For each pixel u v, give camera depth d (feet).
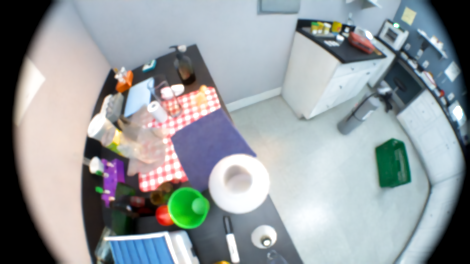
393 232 2.245
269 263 0.752
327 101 4.036
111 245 0.492
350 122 3.990
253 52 3.421
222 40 2.792
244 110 5.247
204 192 1.108
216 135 1.351
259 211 1.017
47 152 0.443
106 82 1.709
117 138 1.079
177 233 0.781
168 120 1.497
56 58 0.541
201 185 1.111
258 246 0.842
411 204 2.533
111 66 1.949
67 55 0.733
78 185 0.749
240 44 3.065
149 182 1.130
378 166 3.731
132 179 1.143
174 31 2.147
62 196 0.481
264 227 0.920
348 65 2.597
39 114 0.377
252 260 0.796
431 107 2.398
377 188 3.341
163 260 0.526
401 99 5.022
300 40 3.202
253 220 0.980
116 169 1.066
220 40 2.773
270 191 3.753
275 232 0.916
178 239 0.745
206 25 2.333
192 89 1.750
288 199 3.597
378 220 2.720
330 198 3.470
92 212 0.761
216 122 1.427
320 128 4.753
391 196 3.035
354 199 3.321
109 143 0.999
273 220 0.971
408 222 2.173
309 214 3.304
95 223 0.721
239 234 0.922
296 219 3.271
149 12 1.580
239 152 1.258
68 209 0.487
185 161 1.221
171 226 0.938
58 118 0.656
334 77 2.831
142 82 1.926
